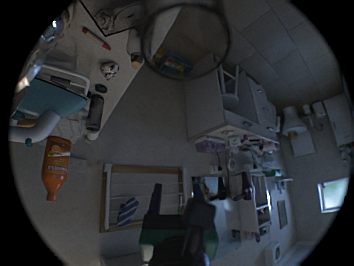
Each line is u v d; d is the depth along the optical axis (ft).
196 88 4.487
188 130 4.468
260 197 5.389
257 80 5.887
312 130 8.262
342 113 6.407
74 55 1.024
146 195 3.230
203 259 0.377
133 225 2.845
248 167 5.037
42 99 0.866
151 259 0.389
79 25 0.811
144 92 3.978
